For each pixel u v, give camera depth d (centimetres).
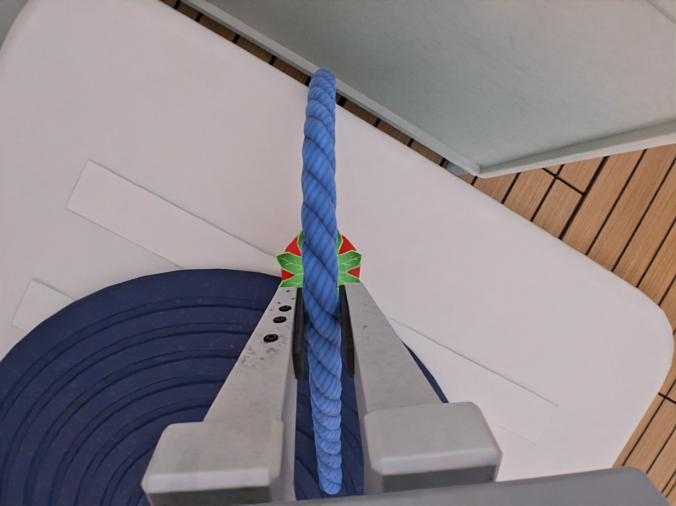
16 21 15.0
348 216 17.0
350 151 16.6
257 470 5.2
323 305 10.7
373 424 5.9
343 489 17.8
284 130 16.3
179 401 16.6
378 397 6.8
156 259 16.4
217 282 16.1
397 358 8.0
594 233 56.9
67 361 15.9
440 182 17.3
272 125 16.2
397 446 5.5
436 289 17.8
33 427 16.1
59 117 15.4
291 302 10.8
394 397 6.8
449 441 5.5
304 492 17.7
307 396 17.2
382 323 9.4
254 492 5.2
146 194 15.9
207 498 5.2
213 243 16.4
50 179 15.6
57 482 16.6
